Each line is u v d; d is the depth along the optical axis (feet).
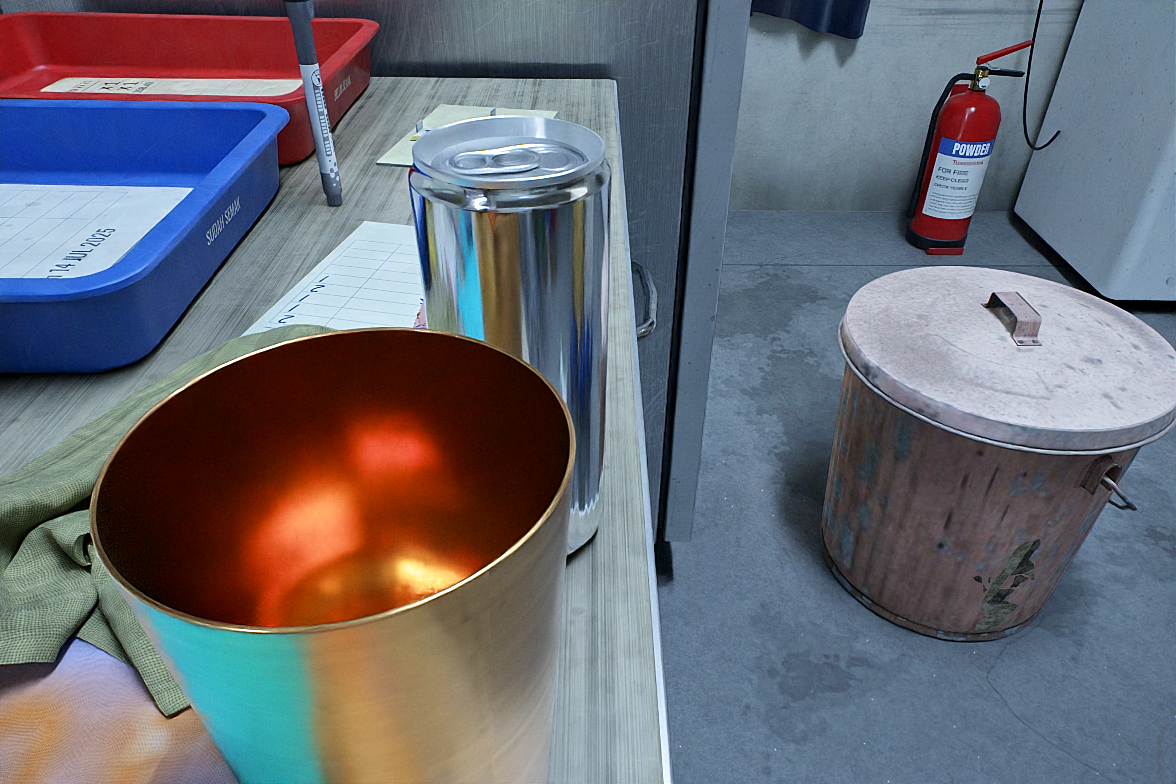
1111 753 3.394
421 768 0.450
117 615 0.777
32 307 1.090
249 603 0.588
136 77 2.386
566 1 2.469
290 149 1.832
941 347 3.340
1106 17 6.245
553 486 0.532
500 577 0.395
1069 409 3.051
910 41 7.023
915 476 3.392
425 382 0.581
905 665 3.720
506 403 0.558
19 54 2.351
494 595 0.399
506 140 0.746
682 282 3.060
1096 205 6.319
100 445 1.039
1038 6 6.871
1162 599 4.051
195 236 1.320
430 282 0.709
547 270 0.672
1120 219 6.037
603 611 0.842
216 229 1.398
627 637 0.816
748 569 4.176
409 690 0.402
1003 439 3.034
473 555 0.657
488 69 2.582
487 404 0.571
